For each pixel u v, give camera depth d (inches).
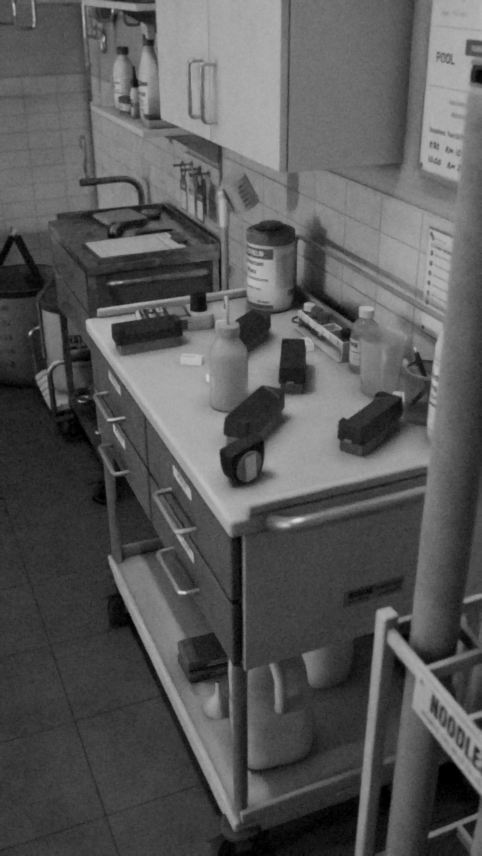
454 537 42.28
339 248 80.73
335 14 61.34
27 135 157.44
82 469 127.15
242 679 58.98
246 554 54.04
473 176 34.62
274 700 68.11
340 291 82.13
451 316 37.71
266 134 65.78
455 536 42.25
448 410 39.46
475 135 33.97
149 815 75.06
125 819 74.70
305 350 70.14
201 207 108.22
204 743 72.68
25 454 131.12
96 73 151.23
